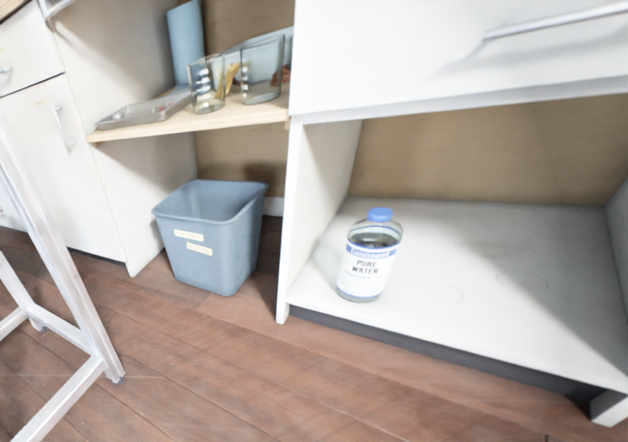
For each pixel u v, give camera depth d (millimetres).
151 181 1121
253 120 544
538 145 688
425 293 652
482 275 644
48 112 885
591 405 513
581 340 503
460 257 694
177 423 707
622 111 597
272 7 835
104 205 992
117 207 1030
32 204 504
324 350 734
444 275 671
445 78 366
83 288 632
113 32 836
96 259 1394
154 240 1234
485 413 551
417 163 840
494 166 751
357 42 395
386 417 592
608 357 475
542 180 715
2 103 1010
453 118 746
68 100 802
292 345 769
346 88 430
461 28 337
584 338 504
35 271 1485
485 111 707
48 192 1183
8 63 866
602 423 493
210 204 1029
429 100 398
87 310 668
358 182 959
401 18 359
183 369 813
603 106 606
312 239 805
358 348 712
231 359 791
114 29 835
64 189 1092
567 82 325
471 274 654
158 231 1237
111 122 786
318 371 700
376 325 646
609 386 459
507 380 578
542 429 512
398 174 882
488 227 734
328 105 455
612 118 608
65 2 622
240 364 773
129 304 1082
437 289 651
